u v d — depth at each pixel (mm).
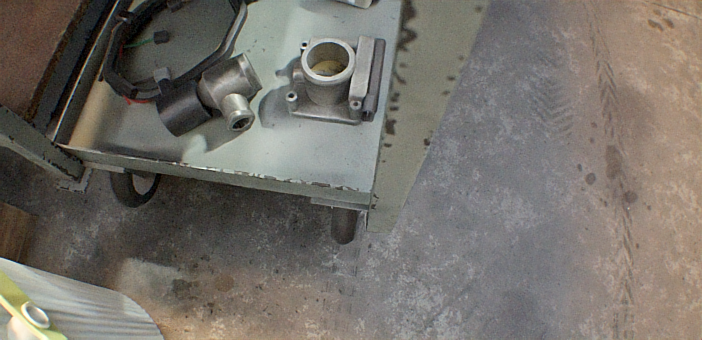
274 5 571
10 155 686
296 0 574
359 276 603
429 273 602
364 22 556
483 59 741
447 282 597
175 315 582
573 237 616
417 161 259
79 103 509
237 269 608
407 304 586
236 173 446
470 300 586
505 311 578
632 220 622
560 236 617
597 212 630
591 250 607
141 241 624
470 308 581
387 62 531
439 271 603
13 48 550
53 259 611
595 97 712
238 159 484
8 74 531
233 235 627
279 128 497
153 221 636
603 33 771
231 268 609
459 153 672
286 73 526
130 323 490
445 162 667
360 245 620
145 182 605
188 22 565
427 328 573
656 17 795
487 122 693
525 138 681
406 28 146
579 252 606
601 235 615
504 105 705
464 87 718
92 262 611
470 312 579
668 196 636
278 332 574
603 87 720
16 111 504
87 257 614
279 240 624
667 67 742
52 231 630
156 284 599
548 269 598
